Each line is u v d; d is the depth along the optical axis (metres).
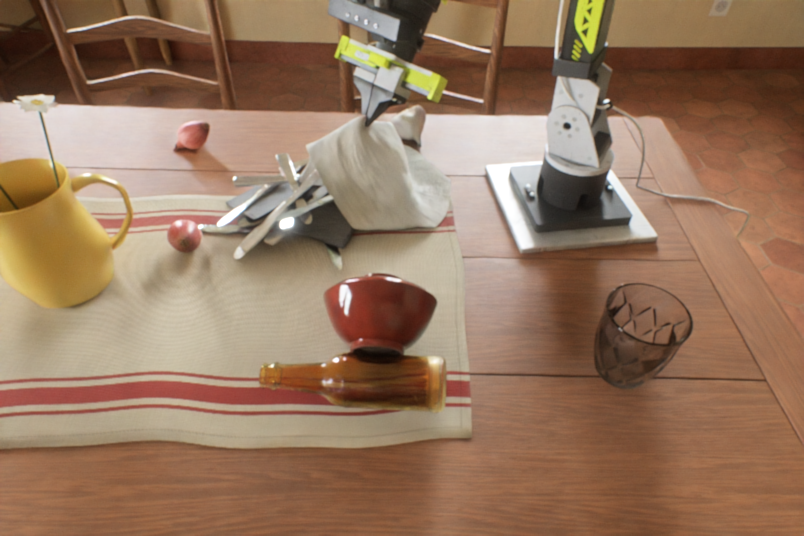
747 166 2.240
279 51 2.769
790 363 0.641
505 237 0.784
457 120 1.007
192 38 1.331
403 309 0.559
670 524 0.512
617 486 0.535
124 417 0.574
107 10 2.653
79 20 2.688
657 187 0.874
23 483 0.528
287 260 0.742
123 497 0.519
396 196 0.786
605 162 0.755
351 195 0.789
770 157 2.287
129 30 1.321
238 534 0.497
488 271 0.735
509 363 0.631
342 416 0.578
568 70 0.673
